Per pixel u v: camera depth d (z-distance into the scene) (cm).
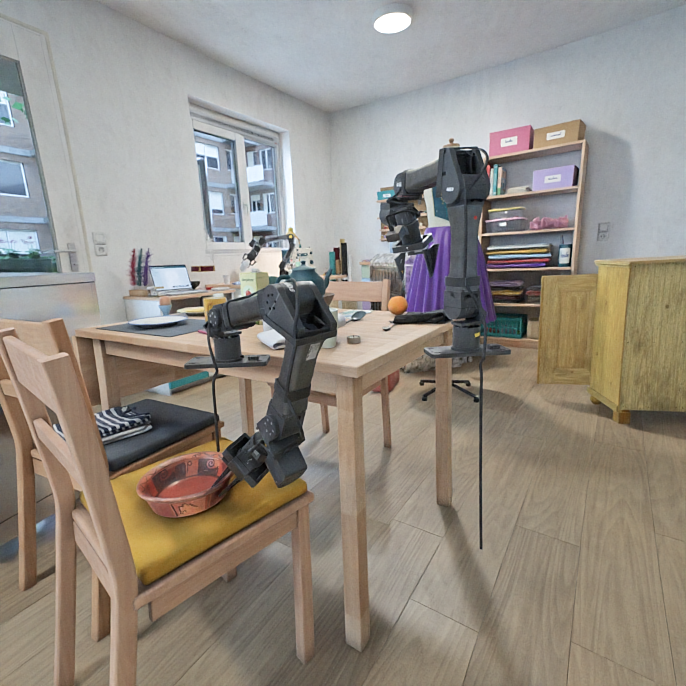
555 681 104.5
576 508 166.0
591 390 265.2
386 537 151.1
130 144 322.2
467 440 222.5
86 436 67.7
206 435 145.5
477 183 94.0
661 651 112.4
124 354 153.1
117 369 172.6
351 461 102.7
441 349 101.8
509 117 420.1
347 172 524.9
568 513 163.0
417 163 475.3
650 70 363.4
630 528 155.4
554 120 401.2
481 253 269.0
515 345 418.2
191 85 363.0
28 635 123.5
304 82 432.7
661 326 228.6
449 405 161.1
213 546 86.9
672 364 231.3
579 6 332.9
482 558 140.7
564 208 405.4
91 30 299.4
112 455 122.1
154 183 338.7
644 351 231.7
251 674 107.3
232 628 119.4
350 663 108.5
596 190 392.1
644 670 107.7
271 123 443.4
